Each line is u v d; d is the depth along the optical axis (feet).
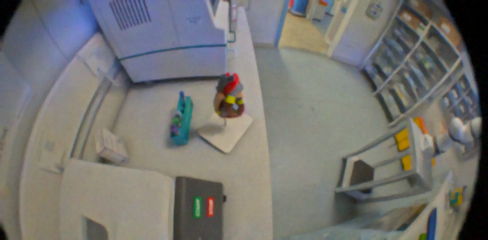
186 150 1.359
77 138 0.911
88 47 0.805
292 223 3.453
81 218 0.454
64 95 0.653
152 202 0.534
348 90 5.874
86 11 0.622
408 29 2.374
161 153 1.338
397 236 0.889
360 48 5.731
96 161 1.146
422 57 1.874
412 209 1.318
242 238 1.015
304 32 8.512
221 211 0.831
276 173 4.132
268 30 6.005
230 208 1.133
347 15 4.380
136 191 0.549
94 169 0.576
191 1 0.860
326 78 6.131
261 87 5.622
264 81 5.784
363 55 6.106
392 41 3.560
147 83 1.736
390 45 4.204
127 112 1.559
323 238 2.265
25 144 0.290
